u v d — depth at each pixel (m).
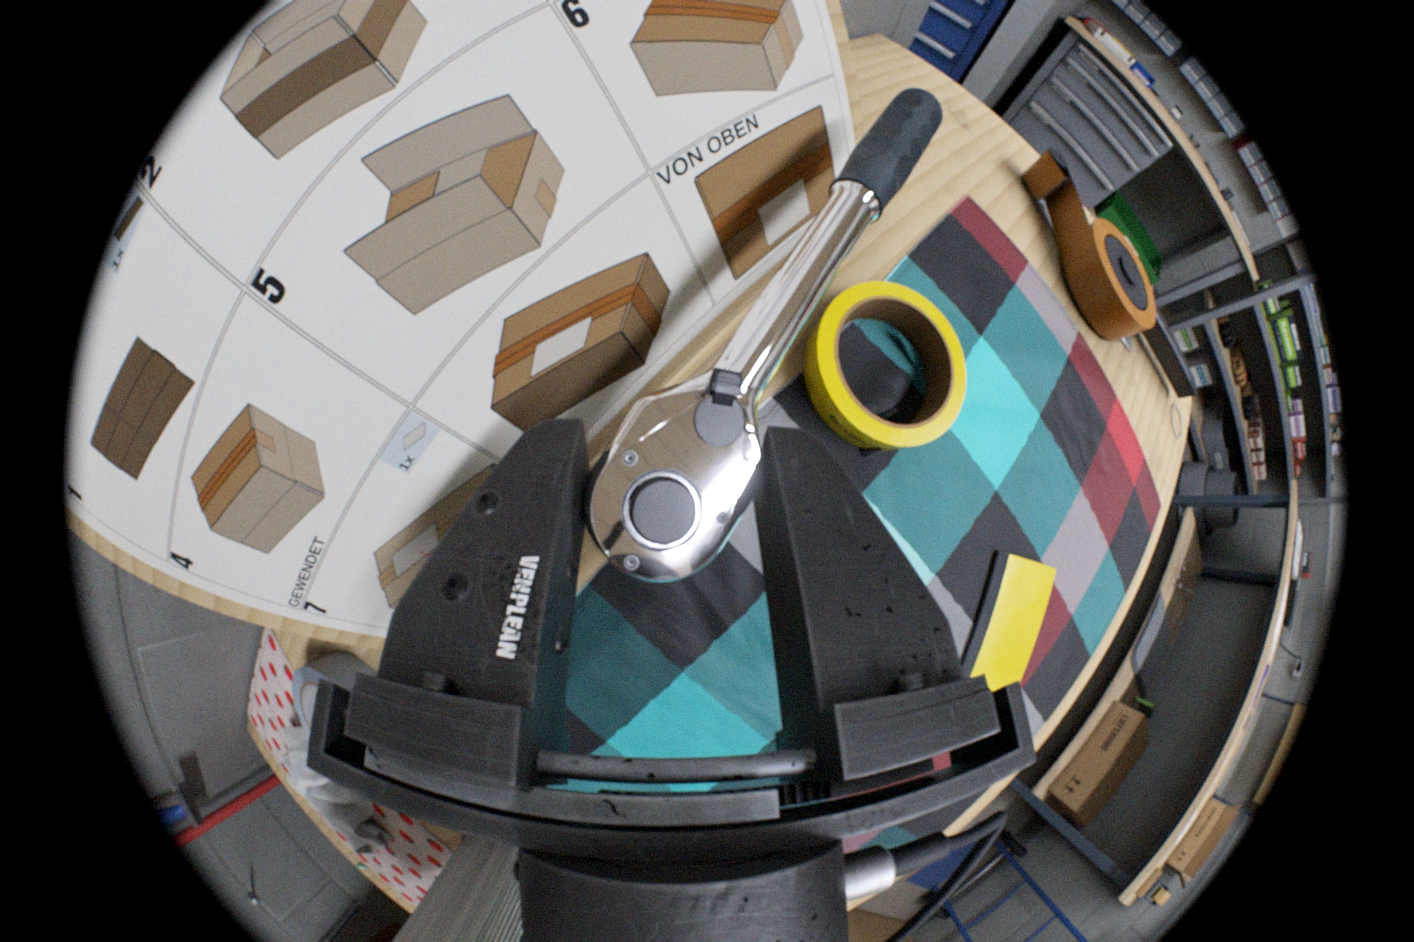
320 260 0.073
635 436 0.097
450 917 0.089
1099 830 0.607
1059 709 0.225
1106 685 1.025
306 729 0.171
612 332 0.179
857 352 0.229
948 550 0.226
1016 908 0.609
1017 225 0.236
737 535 0.225
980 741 0.065
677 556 0.102
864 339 0.229
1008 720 0.059
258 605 0.104
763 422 0.227
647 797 0.050
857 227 0.109
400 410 0.128
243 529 0.088
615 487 0.097
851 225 0.108
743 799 0.051
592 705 0.221
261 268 0.056
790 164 0.172
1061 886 0.526
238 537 0.086
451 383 0.139
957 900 0.897
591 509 0.096
